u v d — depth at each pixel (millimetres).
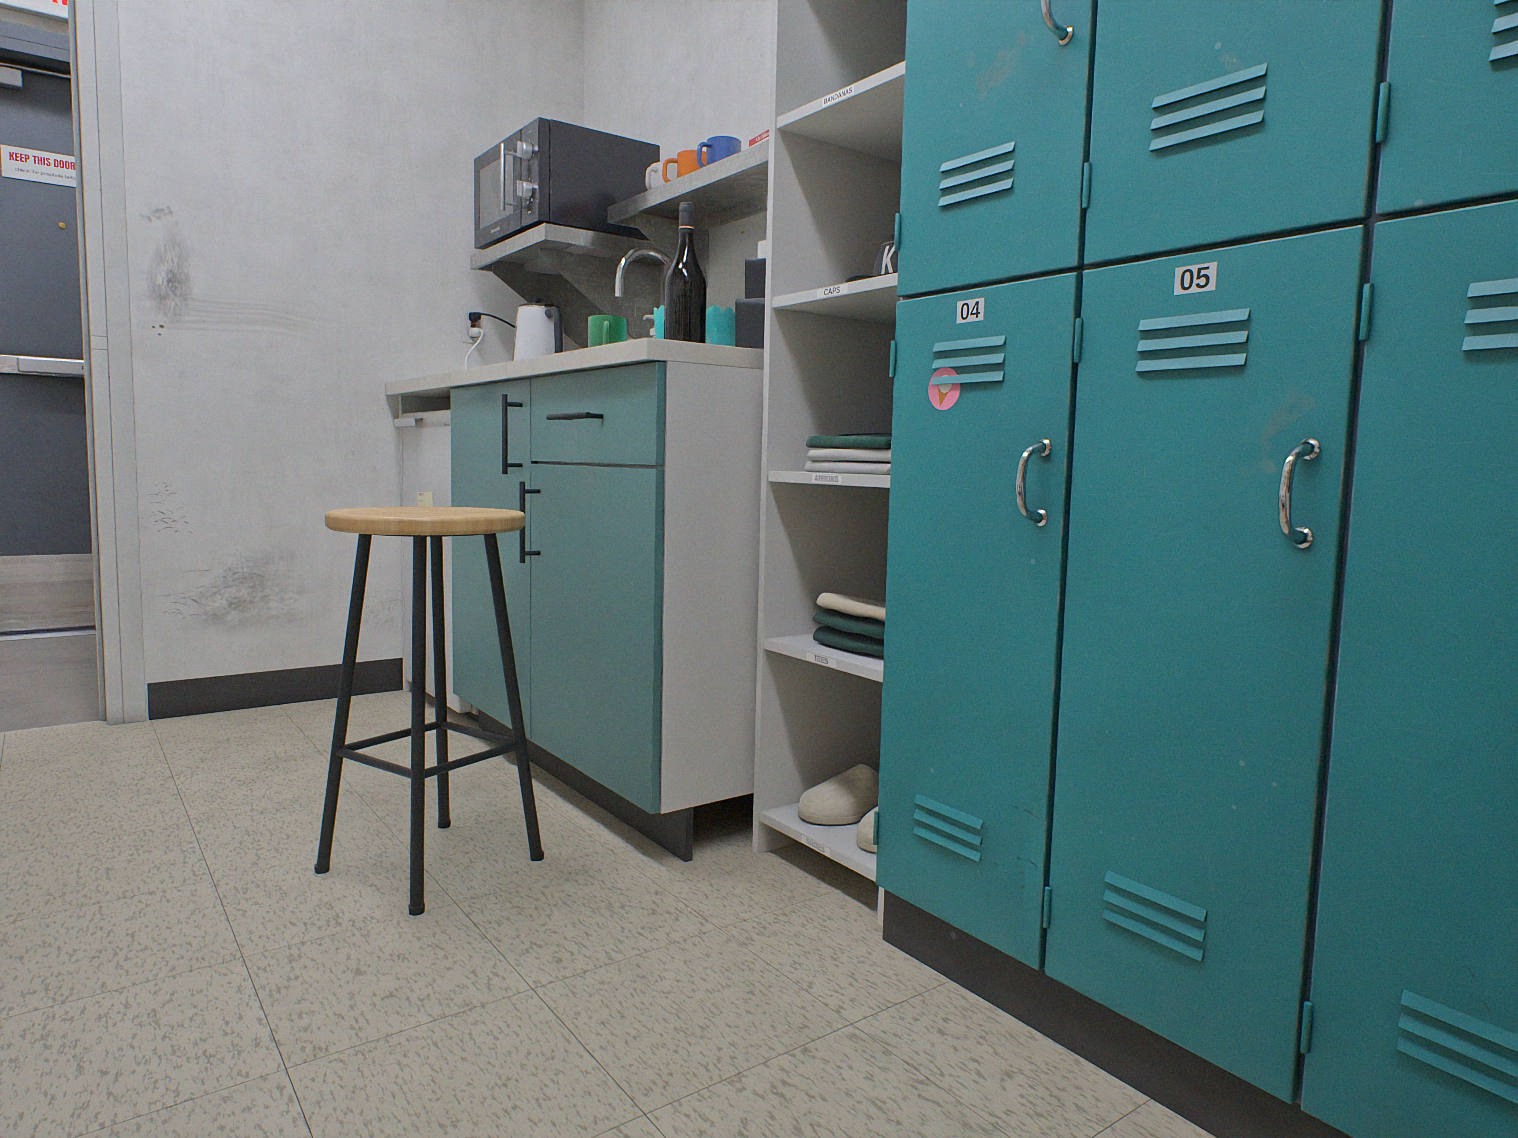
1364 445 884
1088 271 1109
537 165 2451
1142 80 1046
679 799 1706
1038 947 1204
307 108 2628
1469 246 813
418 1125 1038
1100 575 1112
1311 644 928
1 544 3553
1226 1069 1014
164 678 2554
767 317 1681
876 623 1609
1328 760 935
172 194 2464
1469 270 814
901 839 1393
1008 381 1206
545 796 2044
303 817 1897
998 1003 1285
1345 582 902
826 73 1698
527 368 1976
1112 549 1098
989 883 1264
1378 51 864
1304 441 922
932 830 1343
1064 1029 1201
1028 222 1173
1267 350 951
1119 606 1094
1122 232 1072
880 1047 1195
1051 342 1153
